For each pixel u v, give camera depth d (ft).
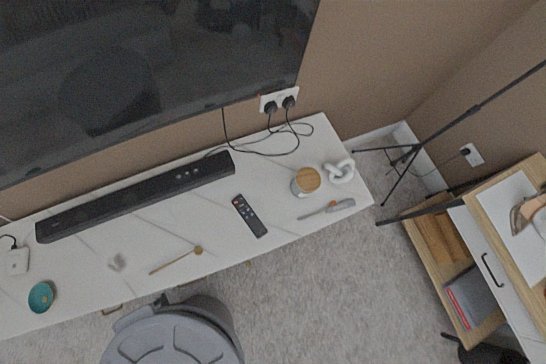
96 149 1.535
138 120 1.448
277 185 2.647
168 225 2.497
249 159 2.766
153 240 2.438
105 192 2.639
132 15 0.831
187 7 0.888
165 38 0.990
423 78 3.261
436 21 2.023
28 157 1.297
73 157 1.501
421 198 4.959
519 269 2.108
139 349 2.017
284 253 4.607
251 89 1.595
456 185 4.093
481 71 3.137
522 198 2.412
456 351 3.758
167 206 2.573
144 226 2.493
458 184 4.086
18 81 0.858
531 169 2.580
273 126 3.066
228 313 3.752
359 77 2.615
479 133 3.505
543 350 1.979
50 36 0.763
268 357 3.896
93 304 2.185
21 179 1.457
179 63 1.160
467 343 3.287
